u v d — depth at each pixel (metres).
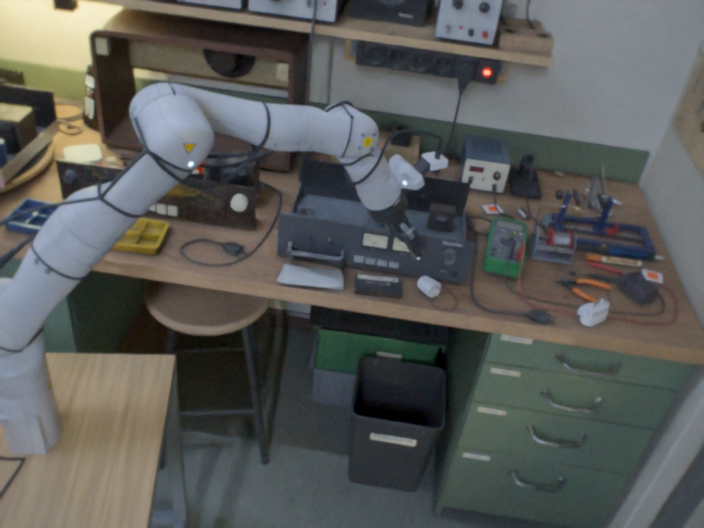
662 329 1.487
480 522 1.974
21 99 1.780
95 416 1.280
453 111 1.978
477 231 1.718
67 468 1.185
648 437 1.647
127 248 1.509
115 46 1.833
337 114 1.108
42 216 1.559
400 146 1.920
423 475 2.085
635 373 1.530
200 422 2.163
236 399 2.252
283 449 2.112
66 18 1.954
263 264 1.531
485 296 1.518
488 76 1.612
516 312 1.470
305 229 1.498
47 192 1.675
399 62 1.640
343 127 1.070
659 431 1.679
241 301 1.795
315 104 1.999
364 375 2.050
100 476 1.179
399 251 1.496
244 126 0.999
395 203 1.237
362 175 1.169
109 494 1.154
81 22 1.956
